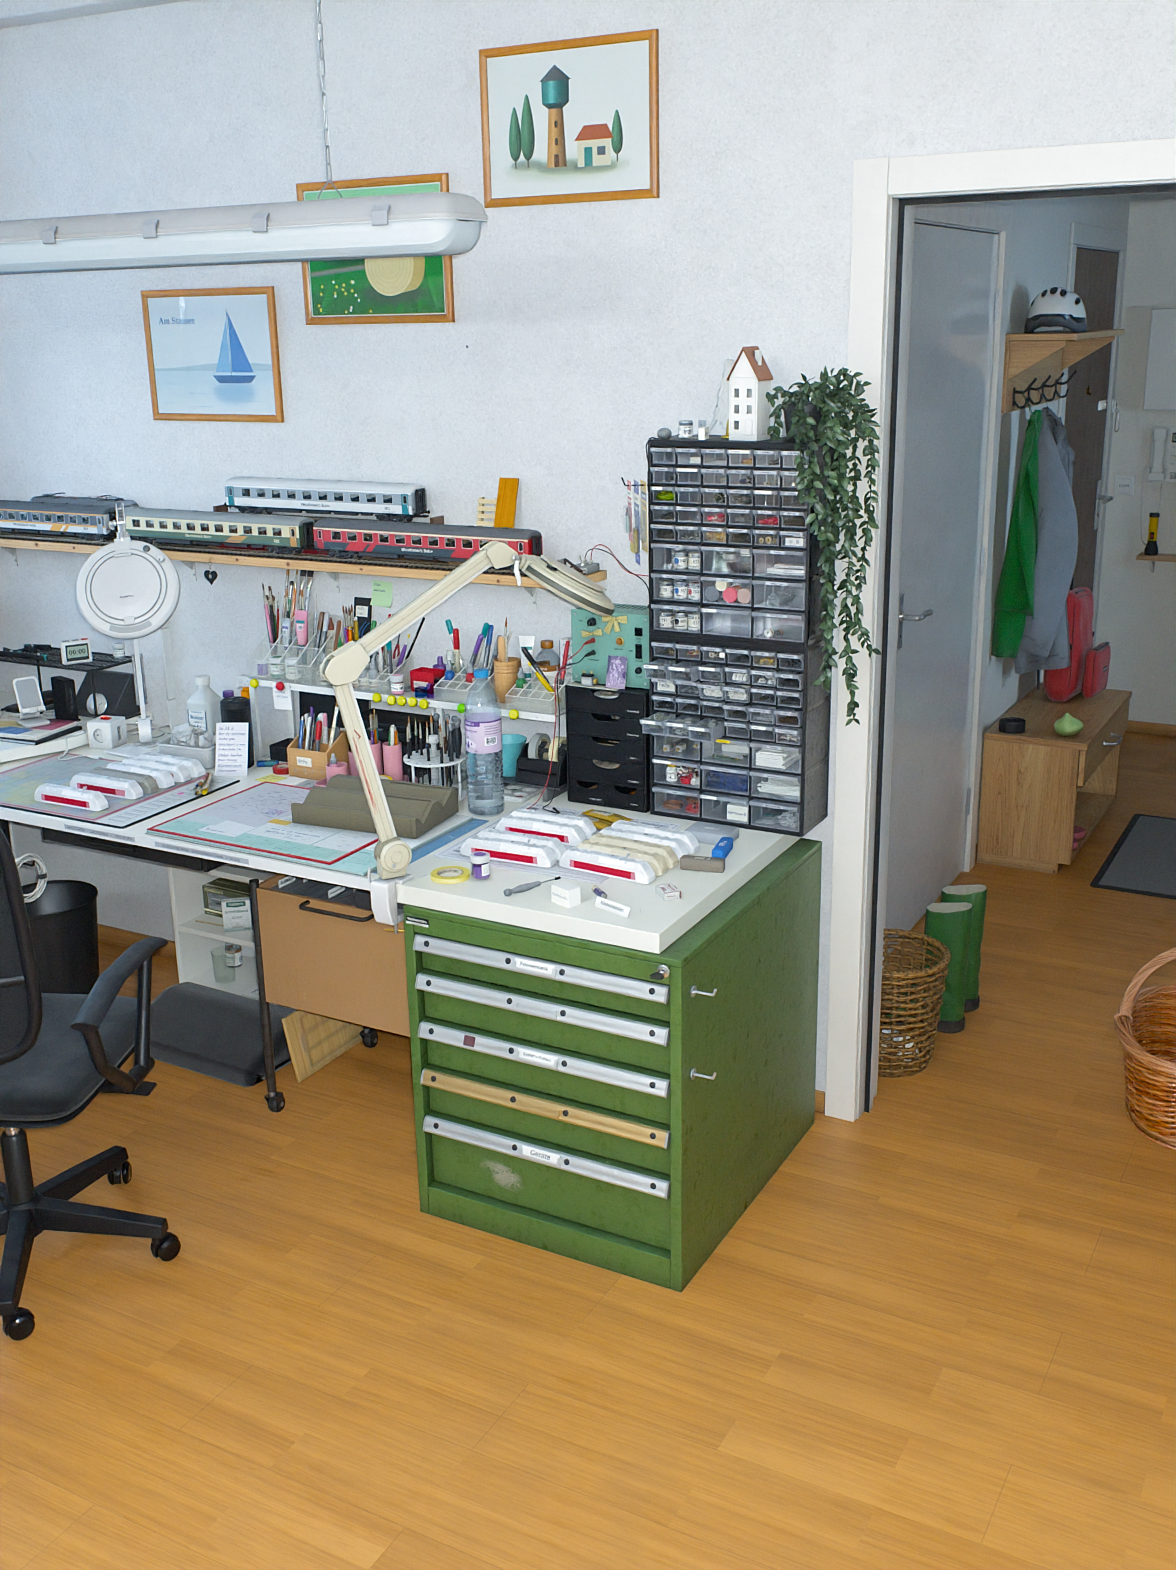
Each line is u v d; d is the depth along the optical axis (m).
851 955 3.467
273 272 3.765
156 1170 3.437
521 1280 3.018
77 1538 2.399
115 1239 3.181
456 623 3.774
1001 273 4.597
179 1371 2.776
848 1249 3.096
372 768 2.982
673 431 3.360
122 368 4.082
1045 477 5.033
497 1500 2.459
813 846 3.343
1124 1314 2.879
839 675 3.304
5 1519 2.440
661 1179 2.929
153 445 4.100
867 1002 3.539
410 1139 3.545
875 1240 3.124
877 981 3.548
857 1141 3.497
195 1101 3.738
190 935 4.233
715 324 3.249
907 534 4.133
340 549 3.689
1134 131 2.769
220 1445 2.591
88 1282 3.040
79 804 3.600
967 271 4.325
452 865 3.157
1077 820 5.461
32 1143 3.561
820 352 3.155
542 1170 3.085
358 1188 3.349
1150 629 6.631
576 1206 3.066
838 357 3.140
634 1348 2.813
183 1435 2.617
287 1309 2.944
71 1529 2.417
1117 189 2.846
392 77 3.466
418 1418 2.645
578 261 3.364
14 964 2.646
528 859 3.141
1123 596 6.650
